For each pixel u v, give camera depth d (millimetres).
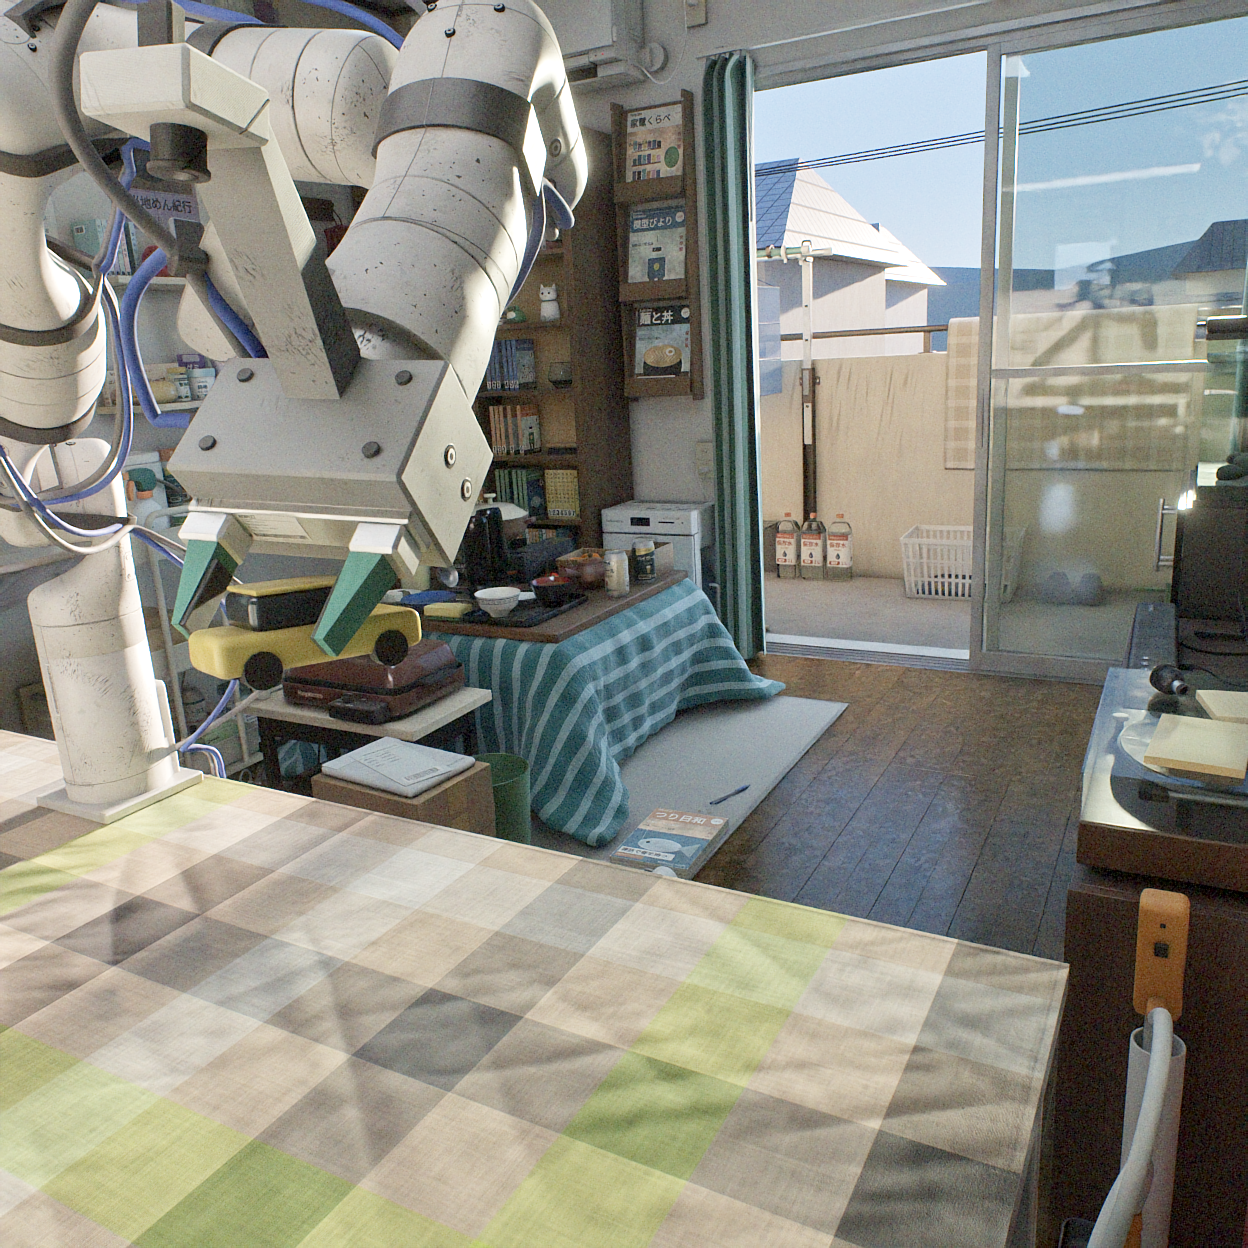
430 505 356
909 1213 478
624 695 2742
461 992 663
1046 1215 1320
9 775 1074
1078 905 1208
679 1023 620
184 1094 584
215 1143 546
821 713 3104
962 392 4525
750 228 3323
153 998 676
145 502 2573
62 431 793
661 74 3404
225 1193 512
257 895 800
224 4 3184
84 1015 662
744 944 698
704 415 3632
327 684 2250
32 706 2788
